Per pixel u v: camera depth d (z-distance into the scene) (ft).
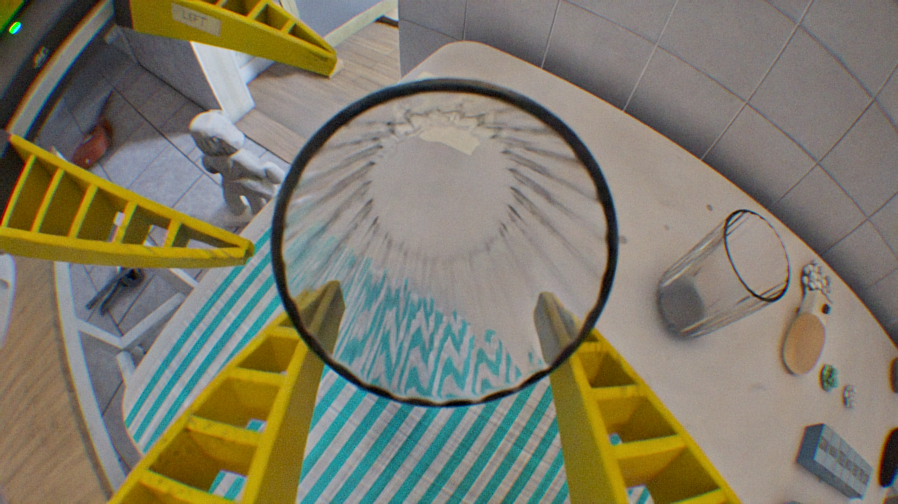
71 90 4.834
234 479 0.656
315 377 0.262
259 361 0.246
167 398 0.716
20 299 0.798
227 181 3.032
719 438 0.754
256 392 0.219
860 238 0.881
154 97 4.547
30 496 0.429
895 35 0.337
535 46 1.322
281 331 0.258
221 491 0.636
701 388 0.818
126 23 0.314
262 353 0.248
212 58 3.386
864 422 0.715
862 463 0.568
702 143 1.191
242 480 0.658
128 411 0.678
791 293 0.958
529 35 1.296
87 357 2.757
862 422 0.717
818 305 0.808
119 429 2.499
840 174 0.825
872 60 0.481
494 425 0.768
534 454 0.741
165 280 2.436
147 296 3.182
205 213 3.671
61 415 0.664
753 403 0.794
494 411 0.782
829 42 0.583
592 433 0.201
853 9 0.433
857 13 0.429
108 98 4.470
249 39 0.364
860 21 0.437
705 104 1.070
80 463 0.611
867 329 0.900
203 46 3.177
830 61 0.621
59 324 0.835
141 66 4.985
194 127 2.412
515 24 1.288
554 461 0.734
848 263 0.989
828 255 1.057
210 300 0.843
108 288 2.915
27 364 0.697
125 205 0.255
